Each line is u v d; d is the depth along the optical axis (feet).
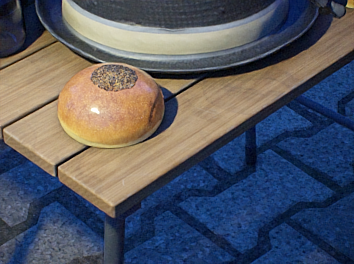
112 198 2.485
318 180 5.355
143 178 2.545
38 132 2.696
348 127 4.698
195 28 2.908
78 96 2.635
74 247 4.944
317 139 5.619
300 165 5.454
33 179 5.355
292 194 5.250
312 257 4.891
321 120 5.775
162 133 2.692
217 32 2.923
